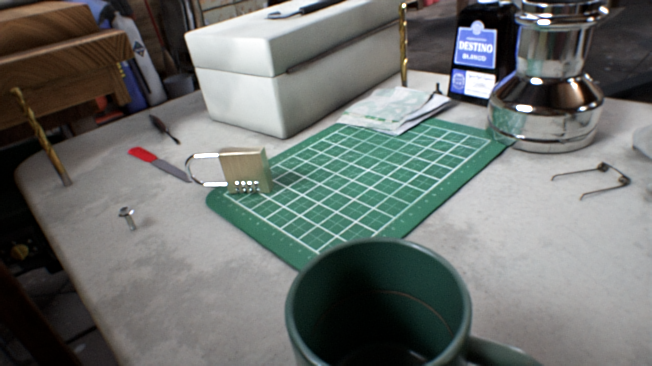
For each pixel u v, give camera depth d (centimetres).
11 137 93.6
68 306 138.6
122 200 47.0
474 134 47.9
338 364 24.3
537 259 30.5
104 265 37.2
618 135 43.8
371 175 43.4
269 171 42.9
